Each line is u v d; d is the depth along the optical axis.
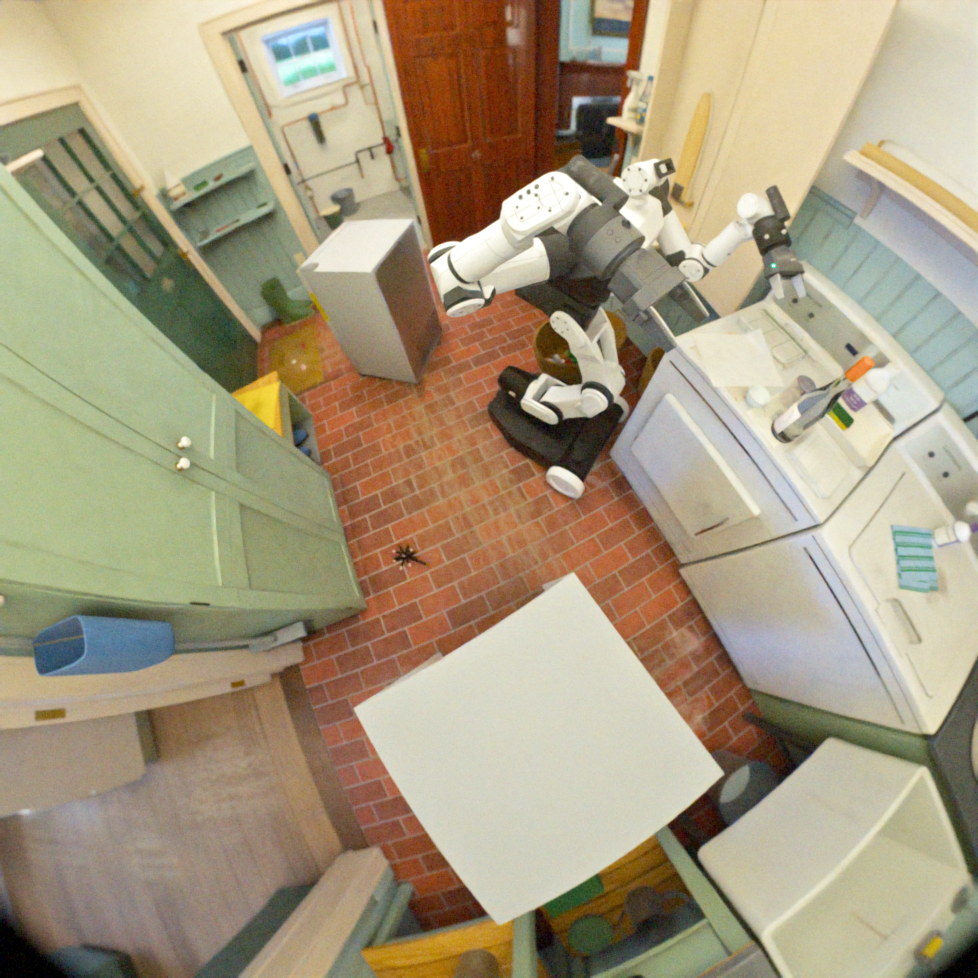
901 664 0.447
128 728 0.936
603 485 1.677
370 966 0.408
